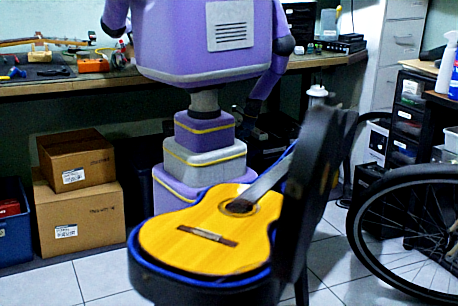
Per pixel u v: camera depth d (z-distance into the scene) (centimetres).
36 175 239.2
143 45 176.4
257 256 125.3
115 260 223.5
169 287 120.4
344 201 270.7
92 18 248.6
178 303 120.7
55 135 240.3
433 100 203.8
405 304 199.7
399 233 242.4
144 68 179.8
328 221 256.2
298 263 110.7
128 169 233.0
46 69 209.7
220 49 167.5
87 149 224.6
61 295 202.3
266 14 175.5
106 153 226.6
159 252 126.6
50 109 255.5
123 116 272.3
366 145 270.2
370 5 259.0
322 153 103.5
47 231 219.8
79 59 220.9
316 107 108.2
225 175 191.9
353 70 277.8
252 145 250.7
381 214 236.5
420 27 263.9
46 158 224.4
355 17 270.5
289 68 233.0
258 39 175.8
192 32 160.4
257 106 209.4
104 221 228.0
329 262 223.7
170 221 140.5
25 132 254.6
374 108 270.6
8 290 205.6
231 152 190.1
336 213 263.9
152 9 165.4
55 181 219.1
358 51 256.2
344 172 287.6
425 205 224.5
